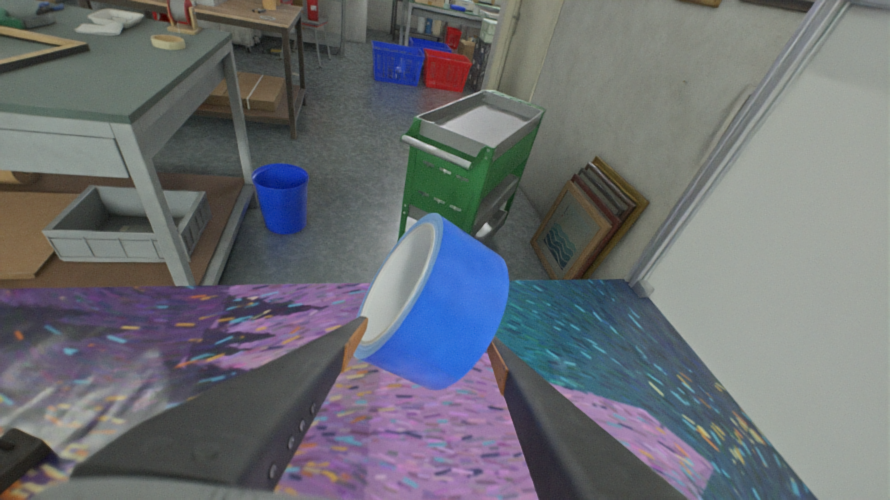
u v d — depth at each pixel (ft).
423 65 15.981
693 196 2.190
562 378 1.927
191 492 0.188
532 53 9.508
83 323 1.647
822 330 1.673
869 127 1.529
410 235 0.783
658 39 5.226
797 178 1.770
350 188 7.744
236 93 5.324
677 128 4.896
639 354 2.170
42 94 2.671
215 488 0.193
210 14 7.078
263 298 1.949
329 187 7.614
